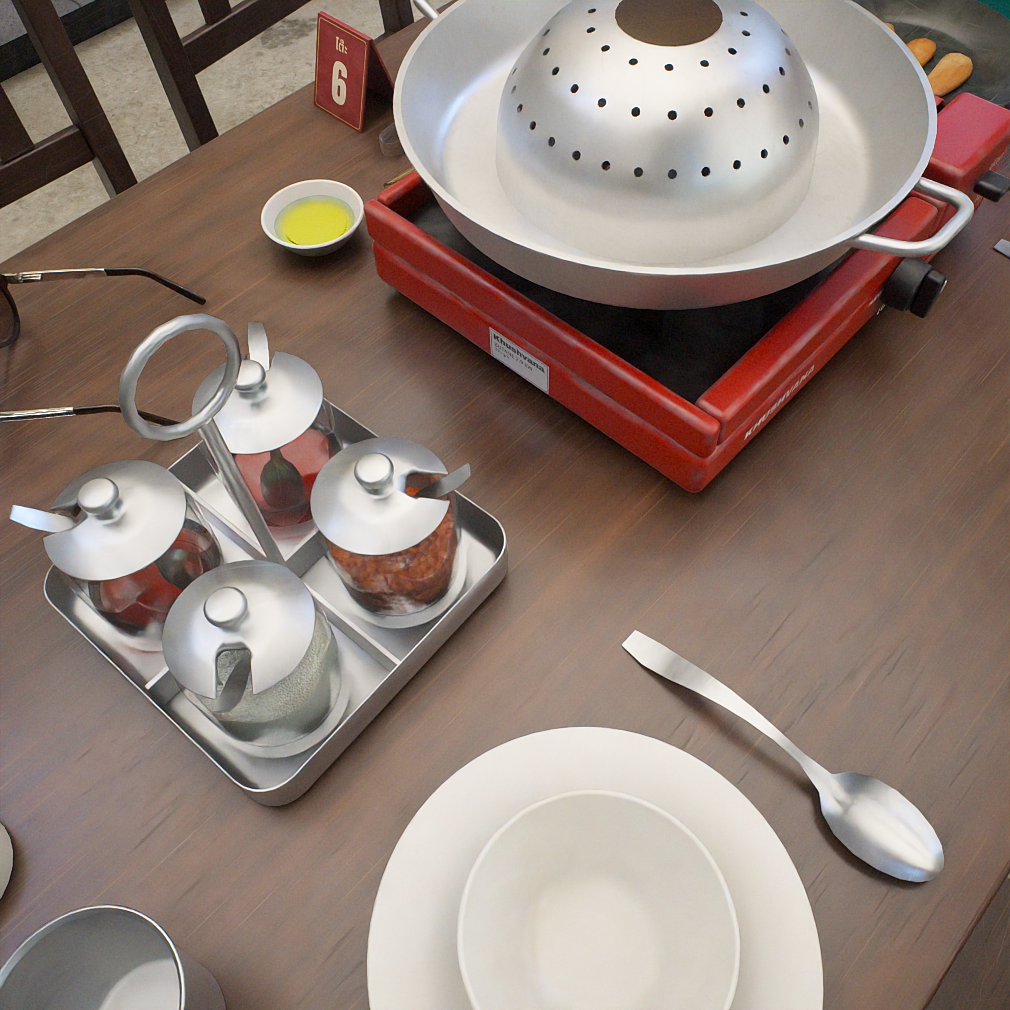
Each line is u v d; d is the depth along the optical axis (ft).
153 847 1.502
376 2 7.435
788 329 1.744
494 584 1.699
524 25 2.036
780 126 1.616
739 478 1.871
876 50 1.854
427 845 1.443
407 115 1.760
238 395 1.601
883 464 1.882
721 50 1.587
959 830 1.489
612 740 1.519
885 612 1.702
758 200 1.645
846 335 1.940
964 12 2.680
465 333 2.005
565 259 1.498
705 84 1.560
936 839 1.456
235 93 6.802
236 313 2.154
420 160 1.729
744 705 1.547
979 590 1.722
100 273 2.086
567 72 1.616
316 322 2.133
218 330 1.233
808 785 1.534
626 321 1.854
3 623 1.729
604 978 1.340
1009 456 1.886
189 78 3.730
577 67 1.607
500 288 1.820
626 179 1.597
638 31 1.607
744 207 1.640
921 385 1.992
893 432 1.925
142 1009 1.371
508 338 1.896
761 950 1.366
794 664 1.650
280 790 1.459
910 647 1.663
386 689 1.561
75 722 1.621
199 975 1.273
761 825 1.437
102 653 1.577
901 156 1.732
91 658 1.686
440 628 1.605
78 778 1.567
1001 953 2.276
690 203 1.608
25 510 1.486
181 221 2.334
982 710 1.597
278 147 2.489
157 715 1.624
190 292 2.141
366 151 2.471
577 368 1.782
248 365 1.568
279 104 2.594
